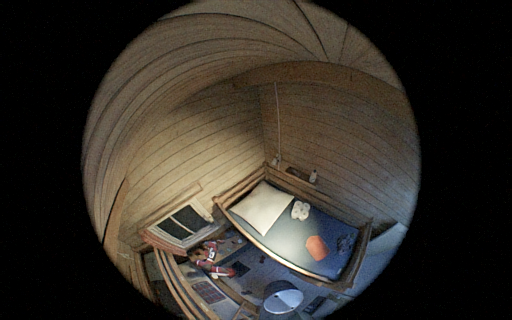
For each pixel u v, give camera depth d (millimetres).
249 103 998
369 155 347
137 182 397
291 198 1188
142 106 79
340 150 634
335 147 670
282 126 1046
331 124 609
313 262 440
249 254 1575
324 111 601
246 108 1002
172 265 353
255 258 1458
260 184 1430
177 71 83
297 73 358
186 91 313
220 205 1048
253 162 1405
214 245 926
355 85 123
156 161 546
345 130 513
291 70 368
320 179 950
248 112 1041
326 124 651
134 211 320
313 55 134
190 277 506
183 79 151
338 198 795
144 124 183
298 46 85
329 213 915
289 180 1289
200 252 1072
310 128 804
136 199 372
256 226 944
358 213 482
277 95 866
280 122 1038
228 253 1133
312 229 822
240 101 916
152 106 136
